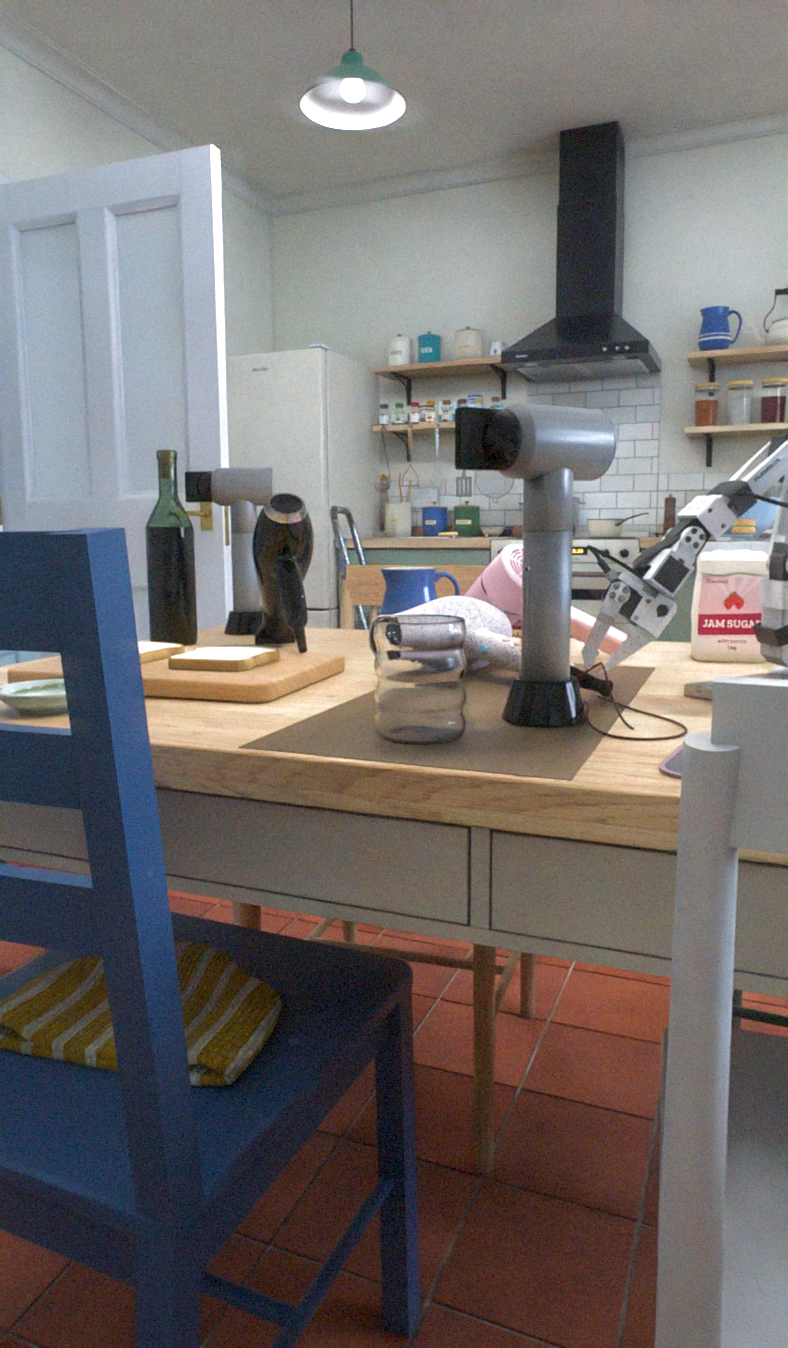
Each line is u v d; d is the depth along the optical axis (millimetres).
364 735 777
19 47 2998
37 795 603
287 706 911
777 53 3162
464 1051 1638
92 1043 840
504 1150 1375
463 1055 1625
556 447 770
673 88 3395
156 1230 647
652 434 3964
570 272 3789
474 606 1078
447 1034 1693
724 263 3770
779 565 895
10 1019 854
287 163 4051
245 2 2826
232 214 4231
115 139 3464
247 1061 810
